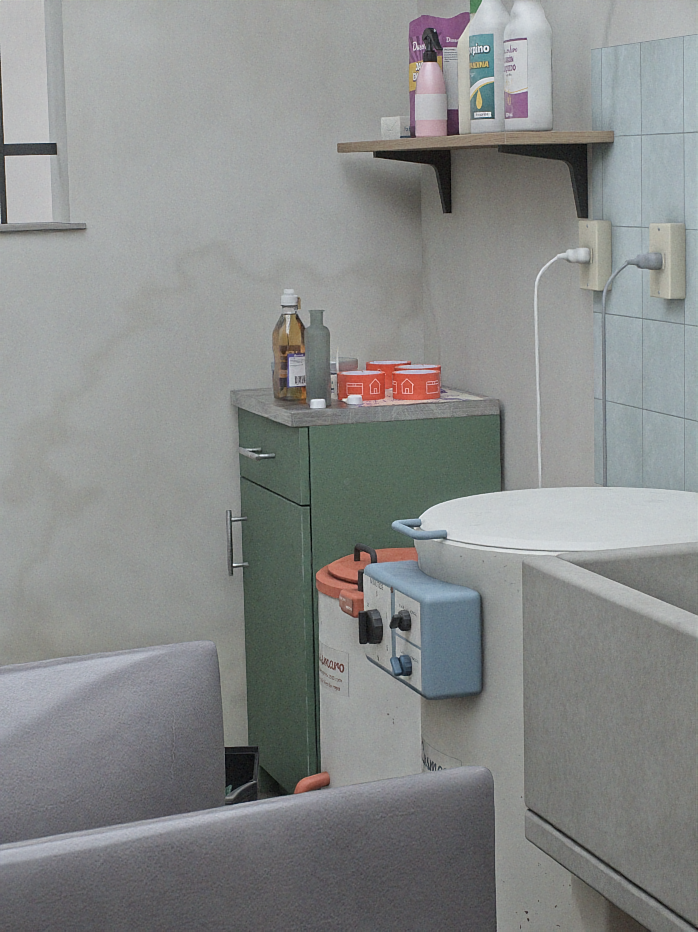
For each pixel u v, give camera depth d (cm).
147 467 427.3
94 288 419.1
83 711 244.8
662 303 334.8
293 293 406.3
